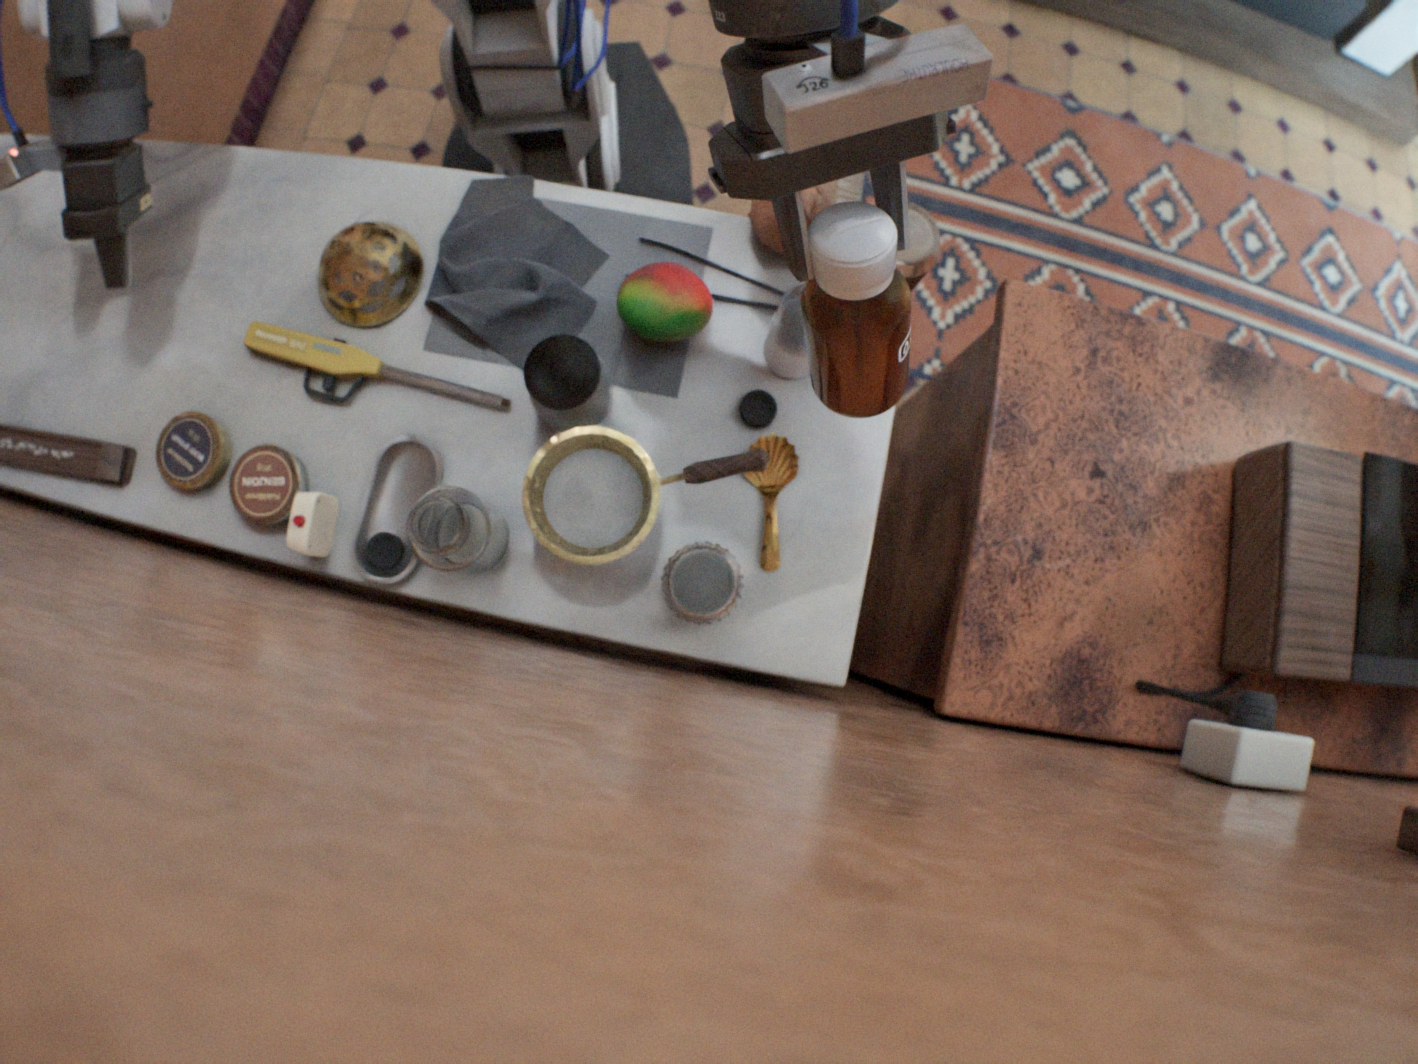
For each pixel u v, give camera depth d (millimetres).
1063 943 156
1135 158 1624
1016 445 737
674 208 768
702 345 750
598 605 721
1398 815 414
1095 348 749
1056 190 1612
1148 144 1629
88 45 514
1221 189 1617
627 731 353
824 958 136
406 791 190
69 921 84
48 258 770
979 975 135
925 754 453
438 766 221
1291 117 1654
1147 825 312
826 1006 116
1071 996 127
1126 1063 101
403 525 729
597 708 403
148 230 772
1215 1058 102
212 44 1391
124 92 563
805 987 122
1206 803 398
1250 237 1602
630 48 1477
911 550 1002
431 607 855
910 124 372
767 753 364
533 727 315
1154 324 753
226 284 762
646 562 726
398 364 750
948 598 821
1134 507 729
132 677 221
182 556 689
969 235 1598
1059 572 722
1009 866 221
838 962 135
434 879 139
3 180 551
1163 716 704
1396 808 451
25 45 944
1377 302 1584
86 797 125
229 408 746
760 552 726
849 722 563
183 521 732
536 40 871
